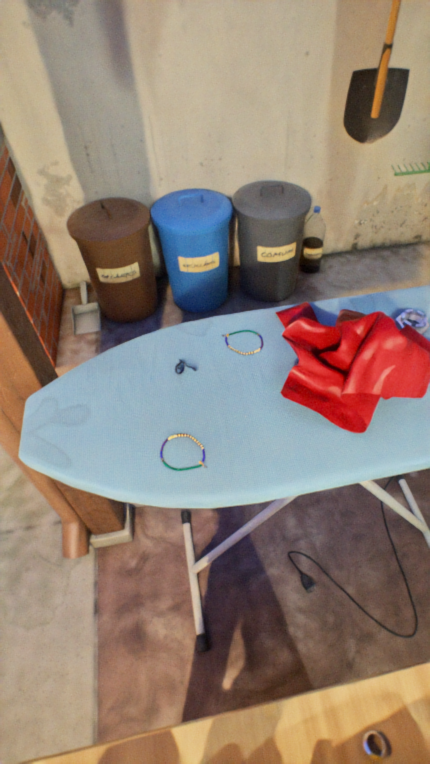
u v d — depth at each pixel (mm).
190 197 1788
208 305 2006
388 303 768
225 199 1797
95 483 558
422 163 1986
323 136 1847
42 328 1729
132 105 1623
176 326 741
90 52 1479
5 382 763
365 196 2103
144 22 1447
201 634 1166
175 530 1376
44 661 1152
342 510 1409
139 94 1601
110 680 1123
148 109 1644
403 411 618
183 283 1906
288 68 1630
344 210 2139
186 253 1771
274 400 635
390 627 1189
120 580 1282
